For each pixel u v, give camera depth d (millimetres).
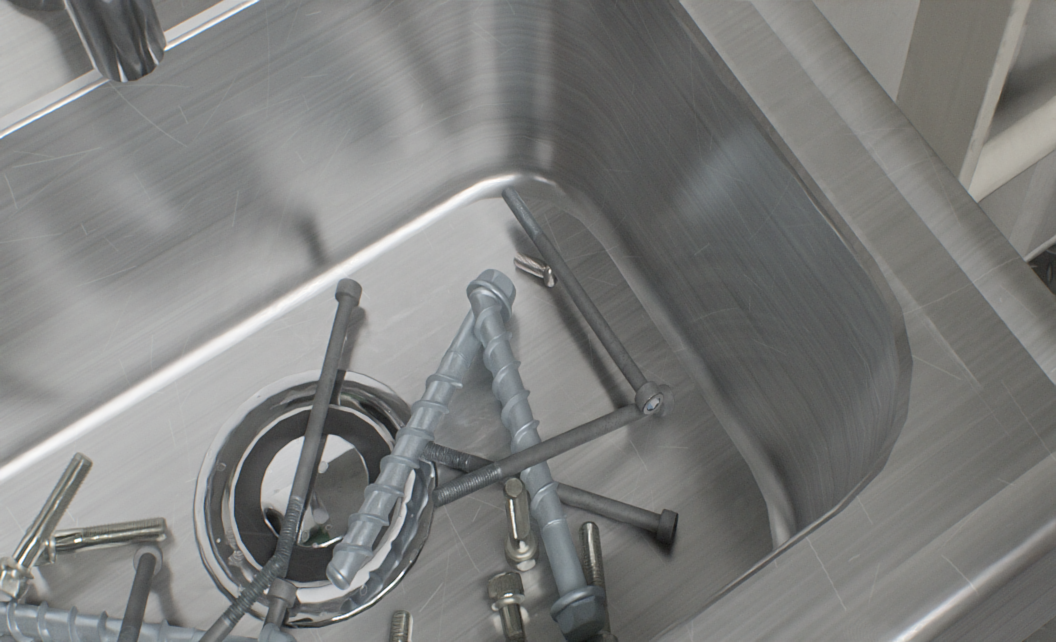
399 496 511
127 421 541
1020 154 742
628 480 523
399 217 570
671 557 510
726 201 476
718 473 524
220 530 519
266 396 542
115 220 492
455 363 529
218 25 467
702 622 370
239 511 523
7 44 459
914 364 400
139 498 527
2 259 477
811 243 438
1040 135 745
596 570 500
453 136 560
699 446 528
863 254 418
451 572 510
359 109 523
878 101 438
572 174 572
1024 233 1203
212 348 552
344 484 523
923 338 404
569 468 526
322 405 530
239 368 549
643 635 498
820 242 433
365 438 534
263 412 539
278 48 486
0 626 497
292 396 541
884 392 418
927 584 371
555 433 533
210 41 469
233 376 547
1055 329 402
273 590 499
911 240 418
